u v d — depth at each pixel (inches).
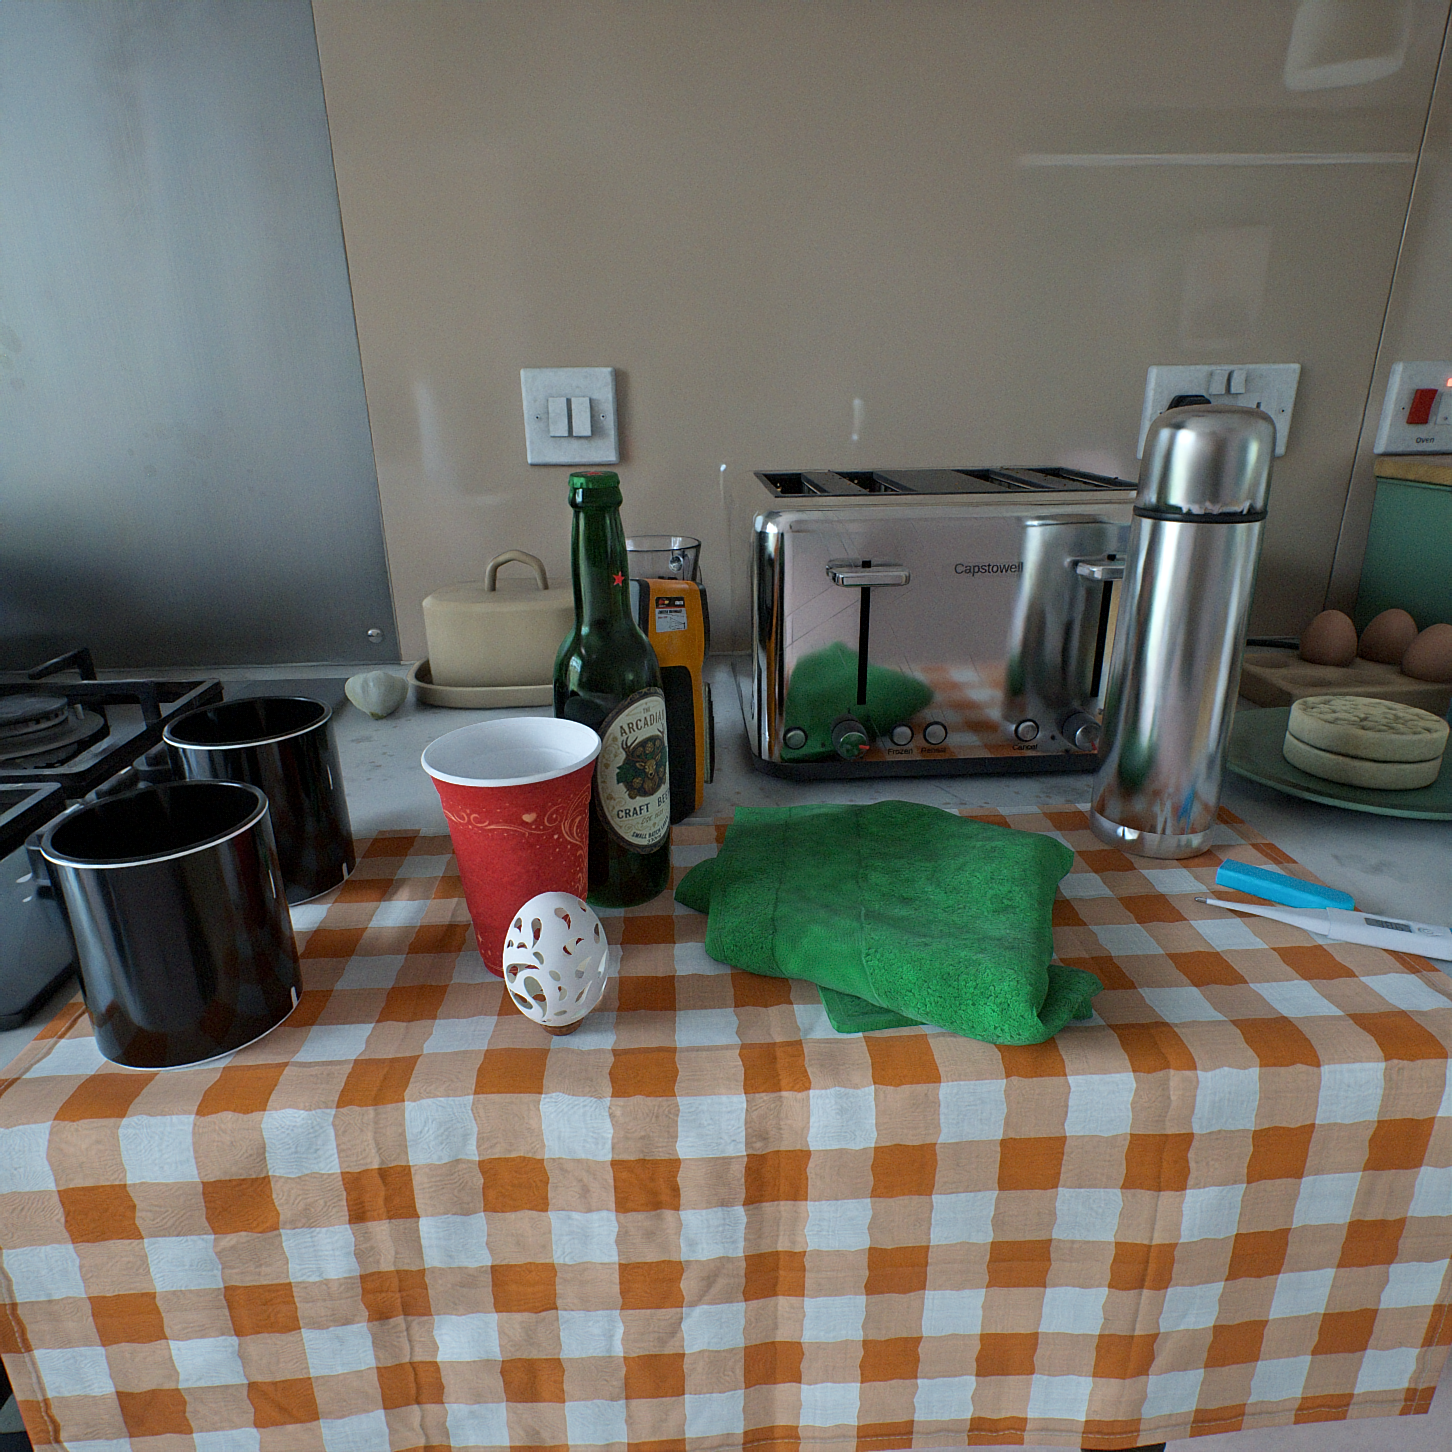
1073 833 23.18
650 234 33.30
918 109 32.52
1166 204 34.01
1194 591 19.77
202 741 21.01
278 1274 15.31
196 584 36.51
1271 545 38.53
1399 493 35.21
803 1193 15.57
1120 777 21.77
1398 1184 16.30
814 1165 15.37
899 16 31.58
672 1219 15.49
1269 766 26.20
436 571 36.79
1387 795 24.37
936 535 23.60
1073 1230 16.09
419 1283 15.69
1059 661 24.94
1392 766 24.35
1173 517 19.58
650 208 33.03
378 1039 16.19
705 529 36.89
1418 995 17.00
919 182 33.28
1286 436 36.73
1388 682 31.45
